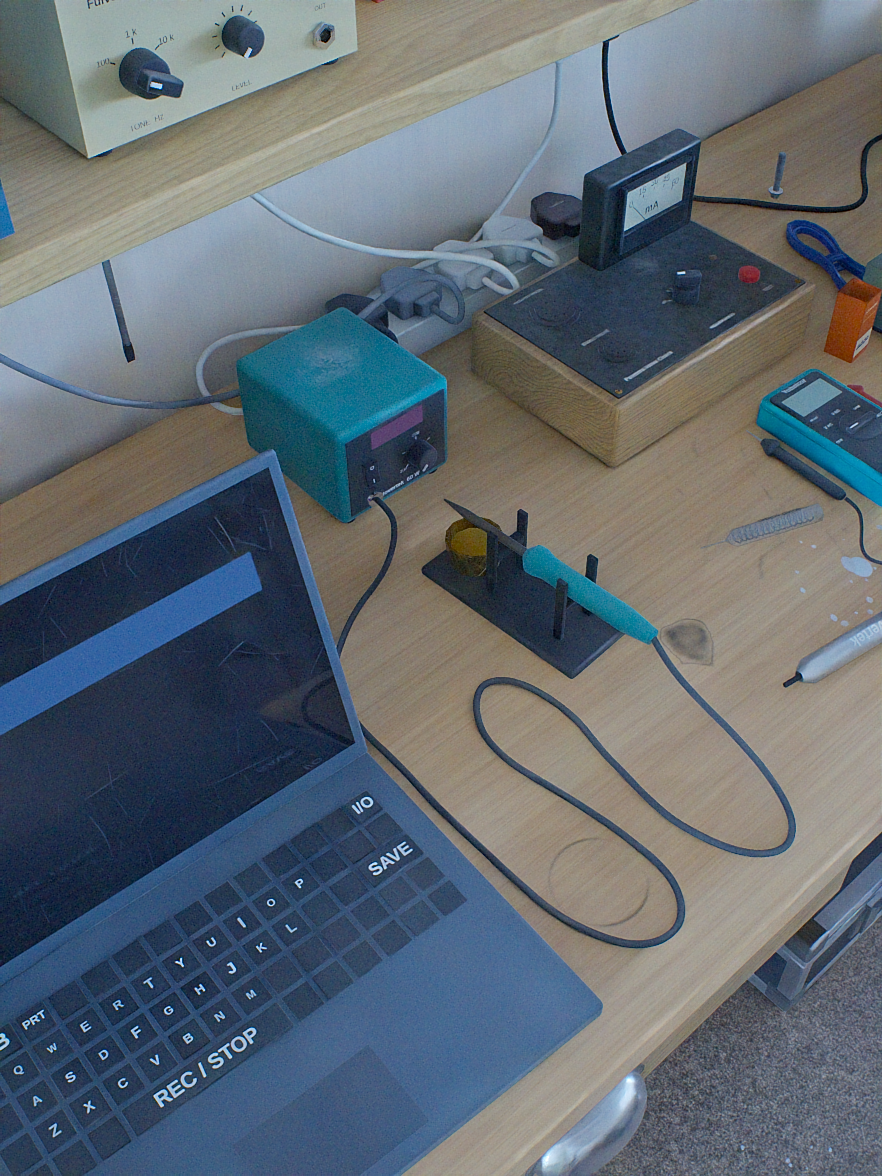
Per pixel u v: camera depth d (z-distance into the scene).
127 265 1.036
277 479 0.751
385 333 1.089
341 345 1.031
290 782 0.833
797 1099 1.503
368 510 1.043
